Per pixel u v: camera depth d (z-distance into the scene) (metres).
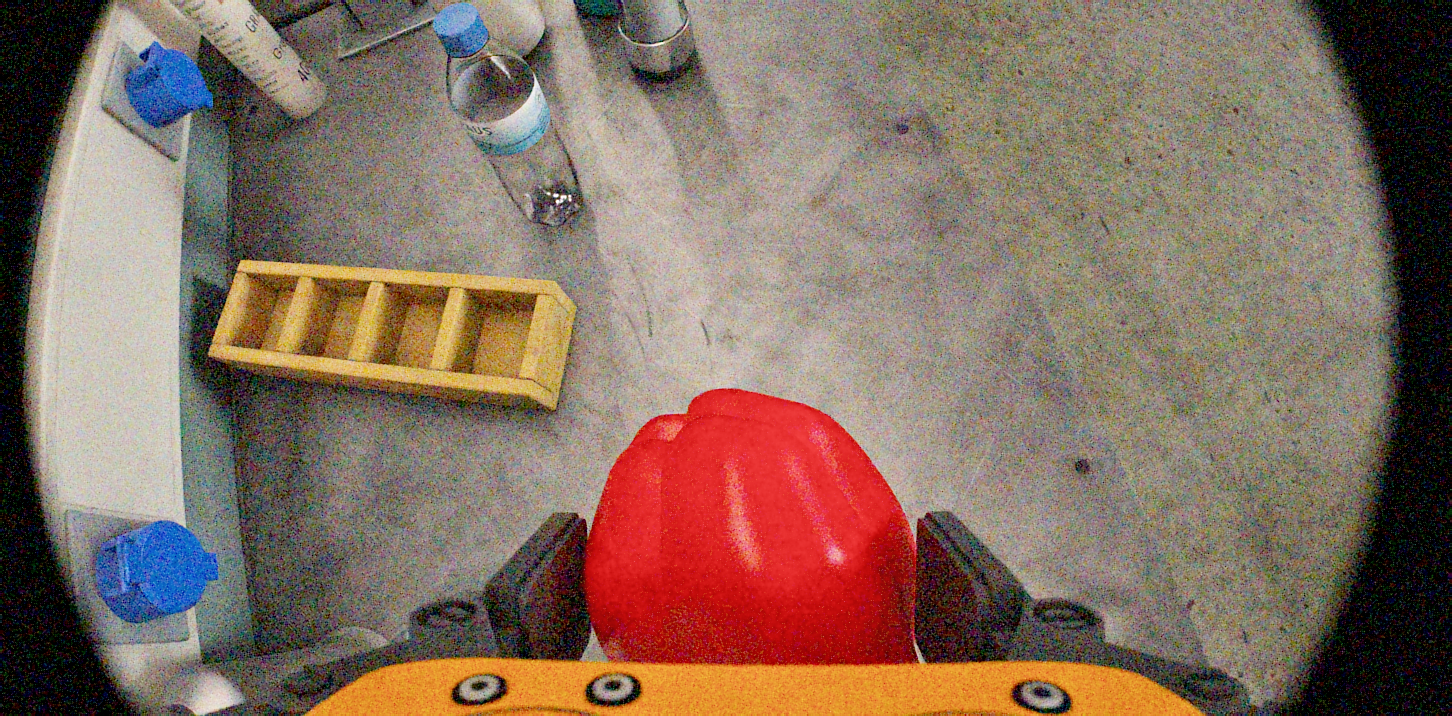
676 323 0.488
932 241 0.488
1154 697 0.055
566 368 0.485
